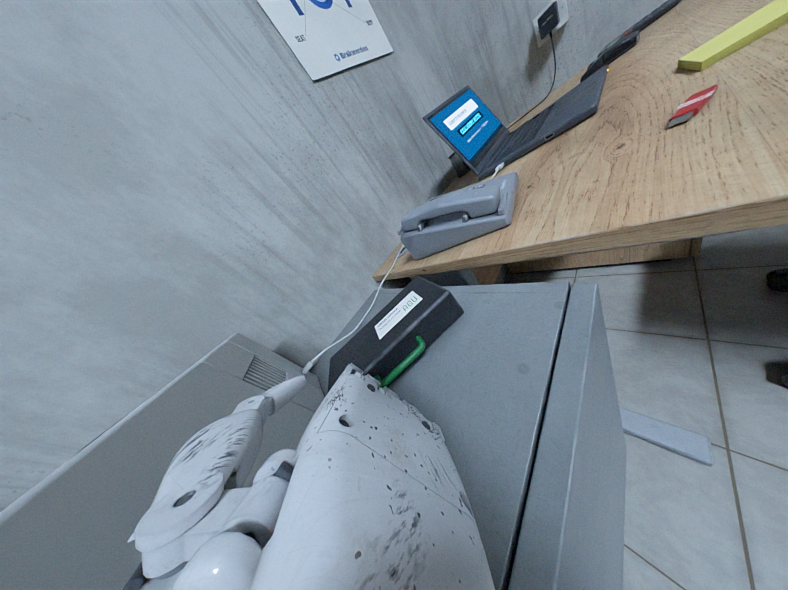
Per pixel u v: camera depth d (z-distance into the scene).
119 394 0.300
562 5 0.590
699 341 0.500
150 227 0.320
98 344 0.289
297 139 0.458
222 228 0.375
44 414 0.263
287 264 0.443
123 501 0.073
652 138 0.191
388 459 0.059
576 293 0.171
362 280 0.562
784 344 0.420
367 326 0.302
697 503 0.366
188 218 0.347
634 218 0.144
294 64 0.455
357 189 0.553
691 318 0.537
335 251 0.513
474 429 0.148
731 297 0.516
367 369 0.223
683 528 0.359
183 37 0.344
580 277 0.837
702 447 0.382
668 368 0.502
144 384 0.315
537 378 0.144
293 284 0.451
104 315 0.292
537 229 0.211
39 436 0.260
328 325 0.500
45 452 0.263
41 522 0.059
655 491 0.401
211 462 0.056
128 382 0.306
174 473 0.053
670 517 0.373
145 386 0.316
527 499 0.108
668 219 0.129
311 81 0.478
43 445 0.262
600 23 0.599
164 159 0.330
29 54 0.258
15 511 0.058
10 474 0.248
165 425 0.109
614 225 0.151
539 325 0.171
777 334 0.434
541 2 0.627
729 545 0.326
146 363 0.317
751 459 0.362
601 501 0.172
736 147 0.131
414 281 0.304
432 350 0.238
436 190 0.766
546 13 0.594
